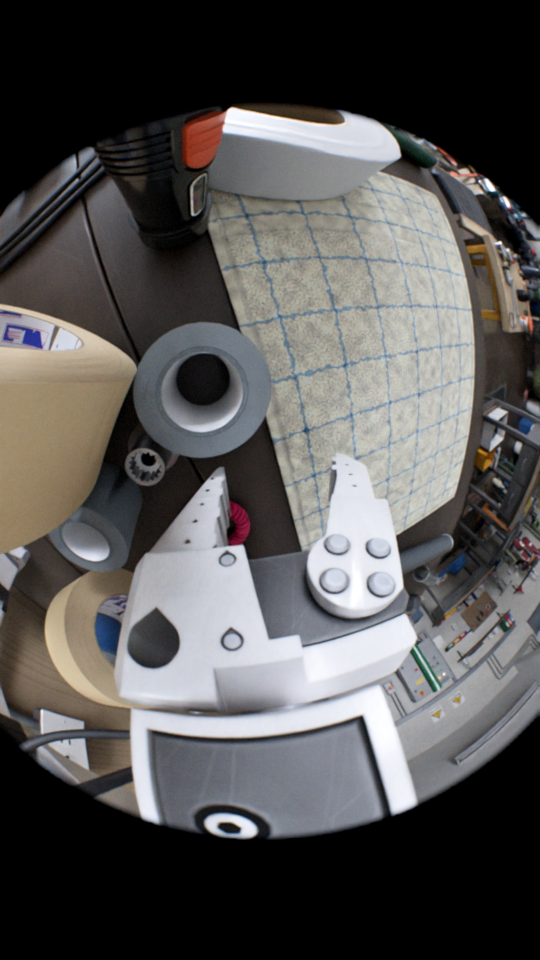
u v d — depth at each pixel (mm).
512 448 2113
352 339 127
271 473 168
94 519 96
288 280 102
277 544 208
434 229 79
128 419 124
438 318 127
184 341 72
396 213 74
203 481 165
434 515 273
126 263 77
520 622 1307
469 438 217
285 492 180
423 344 138
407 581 380
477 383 178
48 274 58
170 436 88
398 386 152
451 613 1952
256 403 90
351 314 118
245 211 72
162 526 168
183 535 68
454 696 1175
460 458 221
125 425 125
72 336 68
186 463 148
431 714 1144
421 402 164
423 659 308
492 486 1942
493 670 1069
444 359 148
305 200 70
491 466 1449
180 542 65
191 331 71
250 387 86
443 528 310
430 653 1813
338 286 107
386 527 52
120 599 161
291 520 196
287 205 72
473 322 138
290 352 125
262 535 197
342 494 81
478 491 1386
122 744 122
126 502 122
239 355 79
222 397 132
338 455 114
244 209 71
